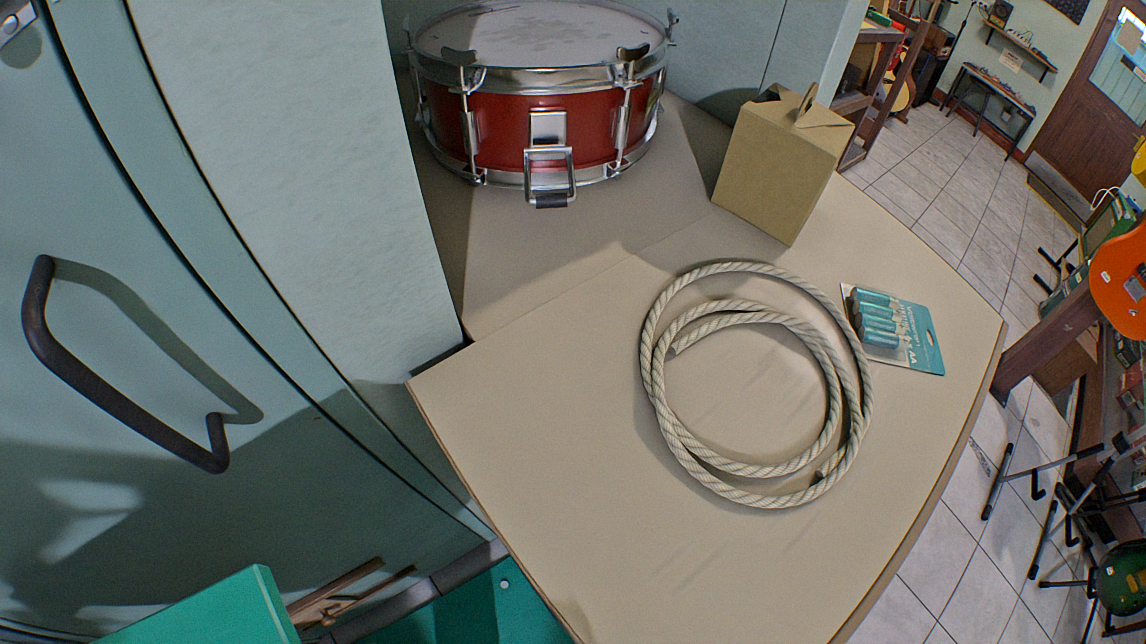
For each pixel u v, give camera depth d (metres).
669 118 0.512
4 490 0.081
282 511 0.303
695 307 0.330
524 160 0.364
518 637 0.780
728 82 0.482
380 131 0.167
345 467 0.325
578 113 0.358
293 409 0.240
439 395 0.282
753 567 0.226
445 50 0.297
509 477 0.254
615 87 0.353
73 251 0.090
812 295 0.355
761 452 0.271
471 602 0.817
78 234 0.089
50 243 0.079
